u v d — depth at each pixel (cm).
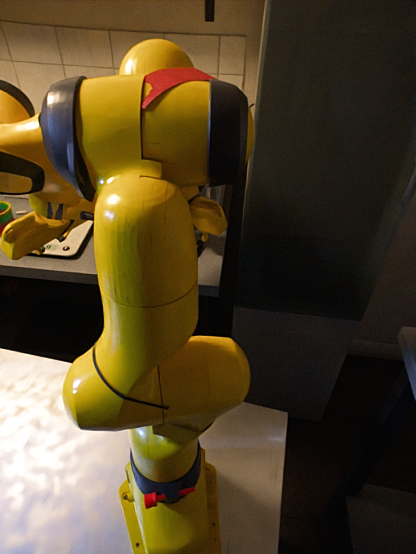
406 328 85.3
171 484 67.1
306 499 146.6
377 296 167.3
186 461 65.4
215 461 83.6
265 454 84.6
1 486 80.6
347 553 136.1
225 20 111.2
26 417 90.5
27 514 77.1
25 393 94.7
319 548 136.7
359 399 174.6
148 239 37.5
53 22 117.8
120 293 41.1
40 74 127.1
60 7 115.2
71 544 73.7
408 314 171.3
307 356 141.6
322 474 152.6
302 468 154.0
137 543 73.2
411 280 159.6
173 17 112.4
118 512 77.1
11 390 95.3
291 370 148.1
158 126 39.1
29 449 85.5
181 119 39.1
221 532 74.8
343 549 136.8
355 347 187.3
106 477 81.4
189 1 109.6
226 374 54.3
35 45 121.9
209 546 72.5
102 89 39.8
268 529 75.2
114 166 40.3
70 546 73.5
